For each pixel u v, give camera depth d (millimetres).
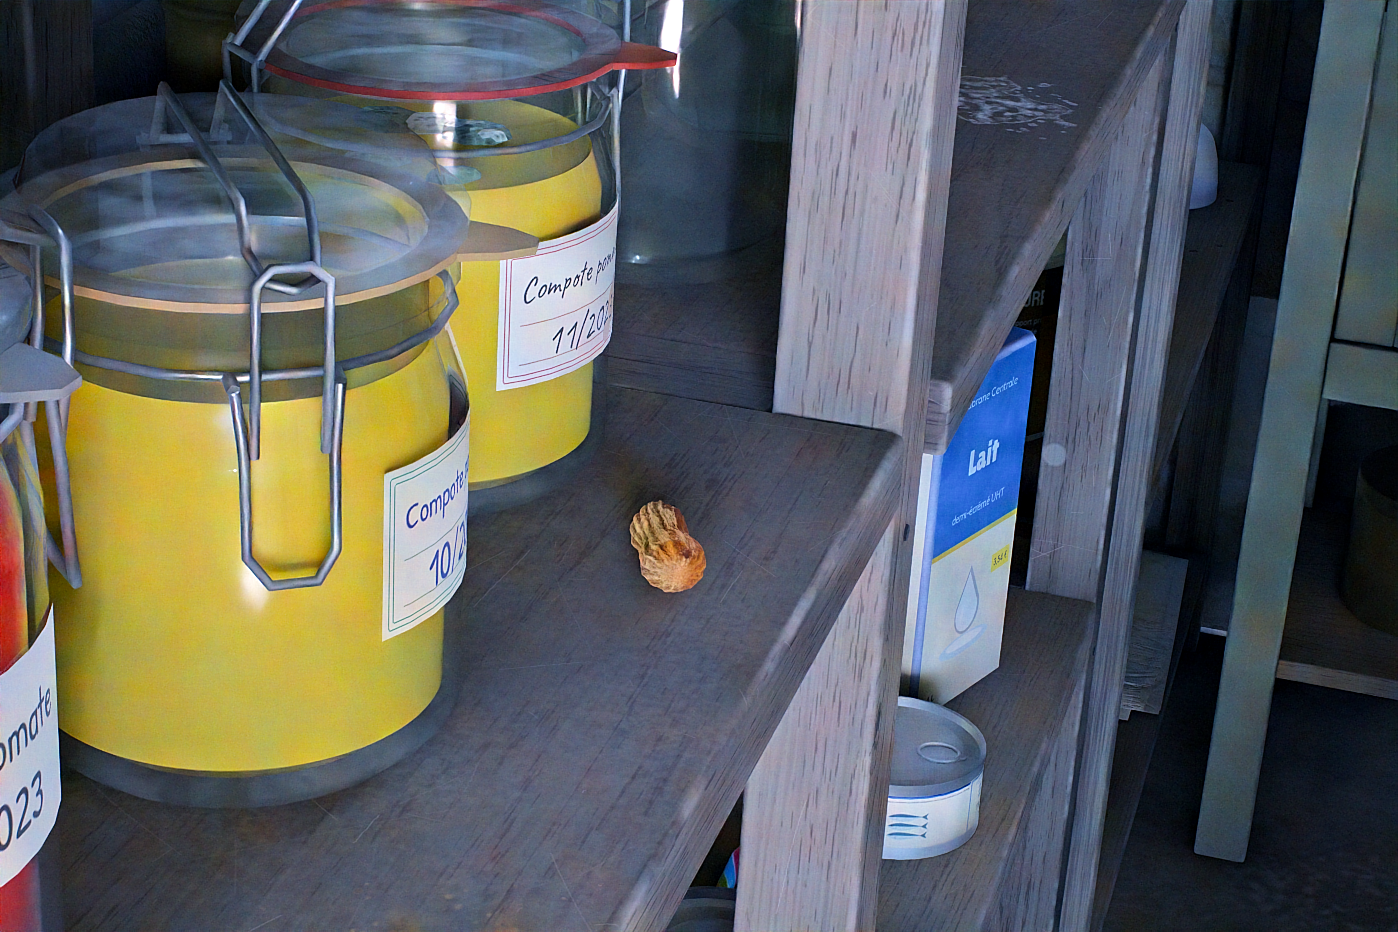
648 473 782
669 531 712
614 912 578
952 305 919
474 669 671
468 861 593
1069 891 1720
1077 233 1473
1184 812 2219
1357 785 2274
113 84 1016
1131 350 1504
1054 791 1607
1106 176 1456
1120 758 2092
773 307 908
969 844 1308
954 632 1409
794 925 899
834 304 811
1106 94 1160
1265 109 2266
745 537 747
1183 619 2312
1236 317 2341
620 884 588
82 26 884
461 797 616
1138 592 2317
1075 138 1100
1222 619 2508
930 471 1344
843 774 872
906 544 863
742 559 735
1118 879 2122
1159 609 2292
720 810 650
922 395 845
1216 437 2388
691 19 1232
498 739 641
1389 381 1974
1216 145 2338
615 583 718
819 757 872
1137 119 1440
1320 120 1912
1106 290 1481
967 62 1193
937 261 830
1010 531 1428
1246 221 2155
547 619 697
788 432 814
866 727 863
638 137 1068
